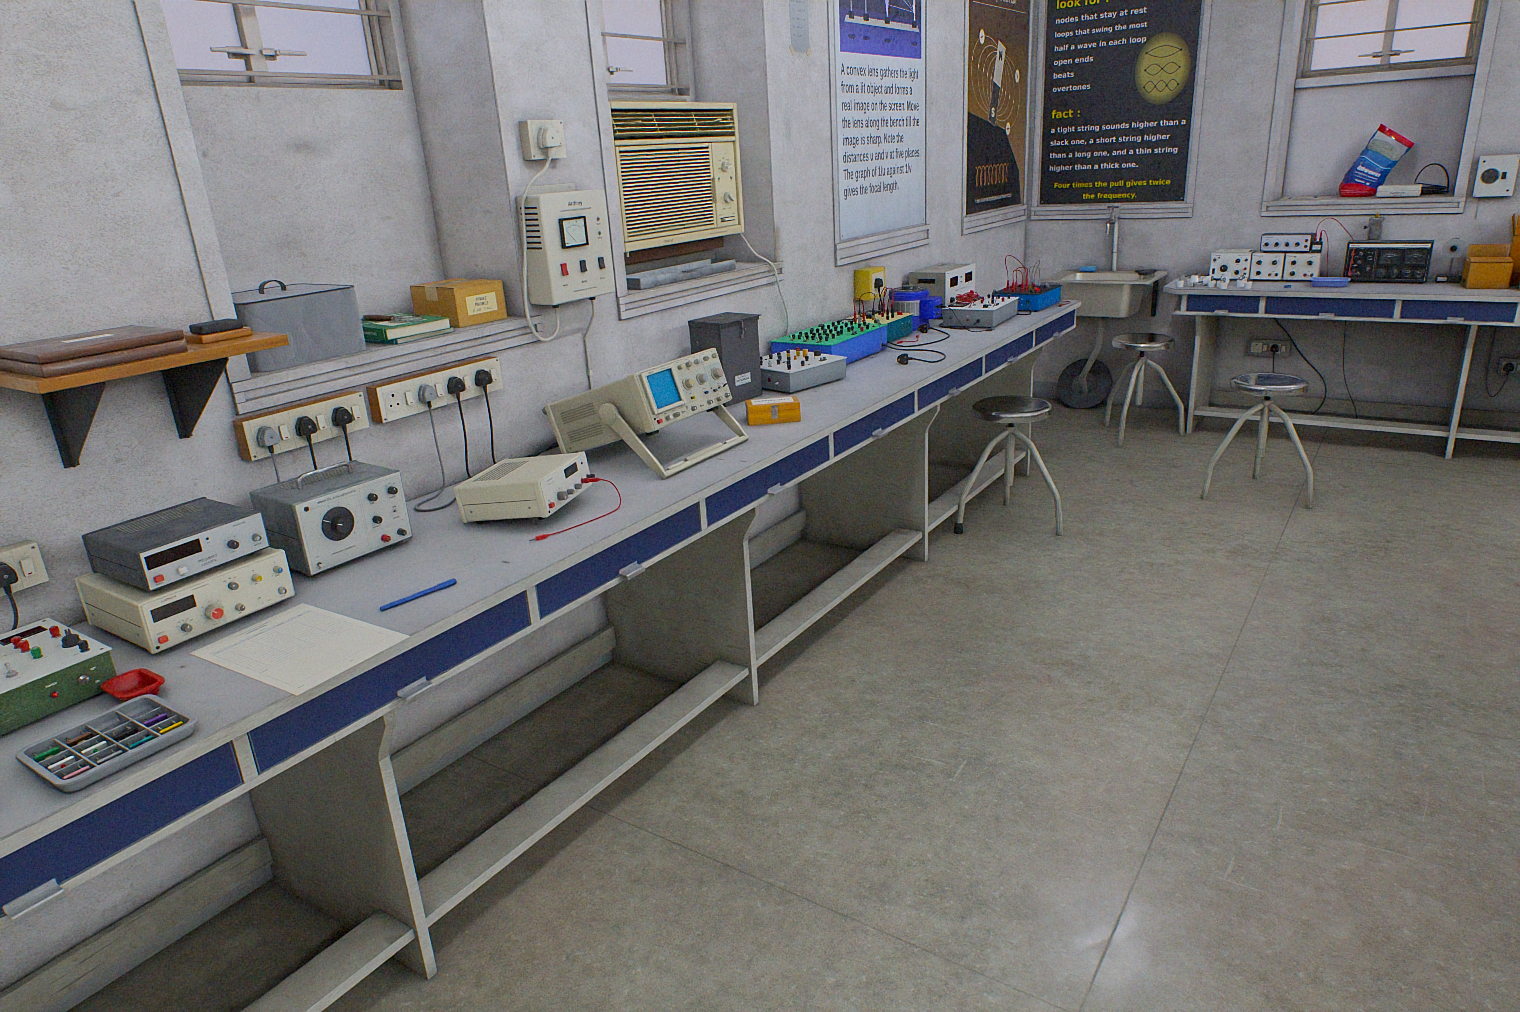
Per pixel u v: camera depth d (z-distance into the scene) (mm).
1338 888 1947
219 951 1965
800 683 2822
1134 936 1861
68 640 1493
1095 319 5216
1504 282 4112
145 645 1599
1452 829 2087
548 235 2431
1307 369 4917
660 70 3364
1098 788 2289
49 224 1637
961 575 3459
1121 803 2233
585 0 2538
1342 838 2081
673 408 2386
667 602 2788
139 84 1717
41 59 1594
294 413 2003
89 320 1707
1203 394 5027
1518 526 3575
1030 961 1820
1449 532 3561
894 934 1902
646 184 3002
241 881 2062
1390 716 2493
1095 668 2803
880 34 3820
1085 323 5465
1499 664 2695
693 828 2239
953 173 4580
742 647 2676
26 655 1479
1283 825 2130
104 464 1760
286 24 2284
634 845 2195
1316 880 1971
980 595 3298
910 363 3416
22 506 1664
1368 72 4681
